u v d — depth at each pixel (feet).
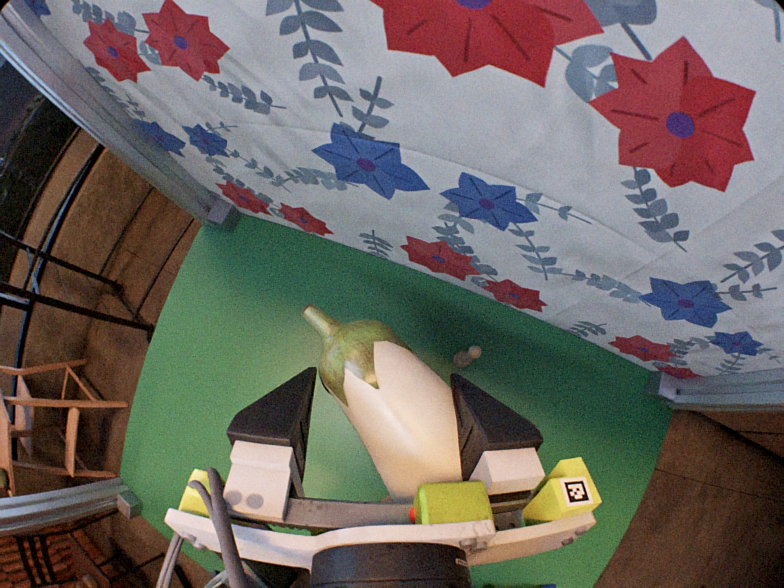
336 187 0.894
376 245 1.261
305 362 1.332
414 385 0.504
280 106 0.572
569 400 1.207
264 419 0.364
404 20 0.292
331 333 0.547
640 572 2.812
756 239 0.268
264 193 1.132
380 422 0.487
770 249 0.251
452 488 0.298
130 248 4.548
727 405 0.689
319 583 0.227
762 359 0.498
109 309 4.367
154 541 3.534
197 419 1.327
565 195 0.525
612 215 0.499
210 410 1.330
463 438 0.444
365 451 1.246
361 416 0.505
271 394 0.424
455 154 0.563
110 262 4.494
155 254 4.432
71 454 2.806
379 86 0.446
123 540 3.550
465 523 0.262
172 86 0.528
